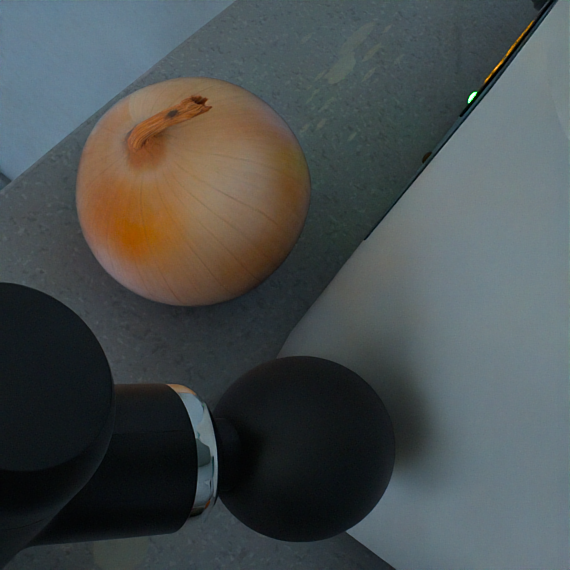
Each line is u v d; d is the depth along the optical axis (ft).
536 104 0.717
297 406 0.803
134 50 3.405
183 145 1.018
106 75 3.557
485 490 0.914
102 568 1.008
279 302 1.264
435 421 0.890
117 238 1.043
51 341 0.609
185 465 0.742
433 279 0.834
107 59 3.501
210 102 1.054
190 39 1.437
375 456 0.815
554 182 0.699
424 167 1.038
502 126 0.758
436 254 0.828
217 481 0.760
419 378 0.878
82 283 1.170
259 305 1.250
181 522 0.760
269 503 0.800
